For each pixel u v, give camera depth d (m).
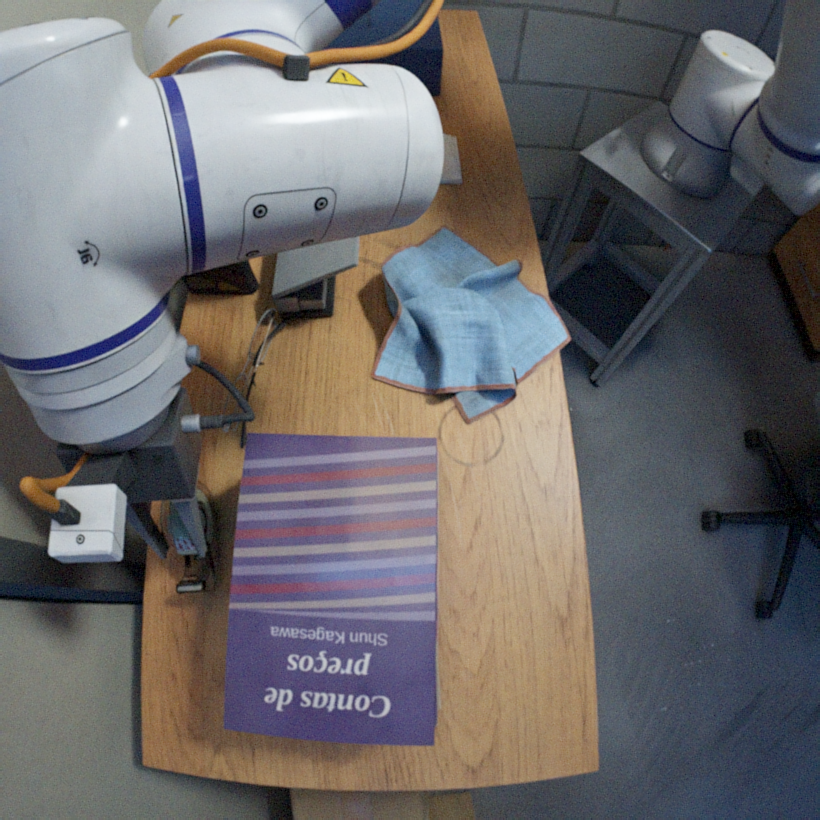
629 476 1.244
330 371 0.480
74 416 0.201
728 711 0.974
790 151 0.530
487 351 0.467
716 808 0.860
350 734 0.259
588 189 0.925
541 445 0.451
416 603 0.293
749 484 1.228
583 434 1.293
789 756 0.895
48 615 0.302
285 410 0.463
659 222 0.814
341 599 0.294
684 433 1.293
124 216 0.165
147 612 0.383
